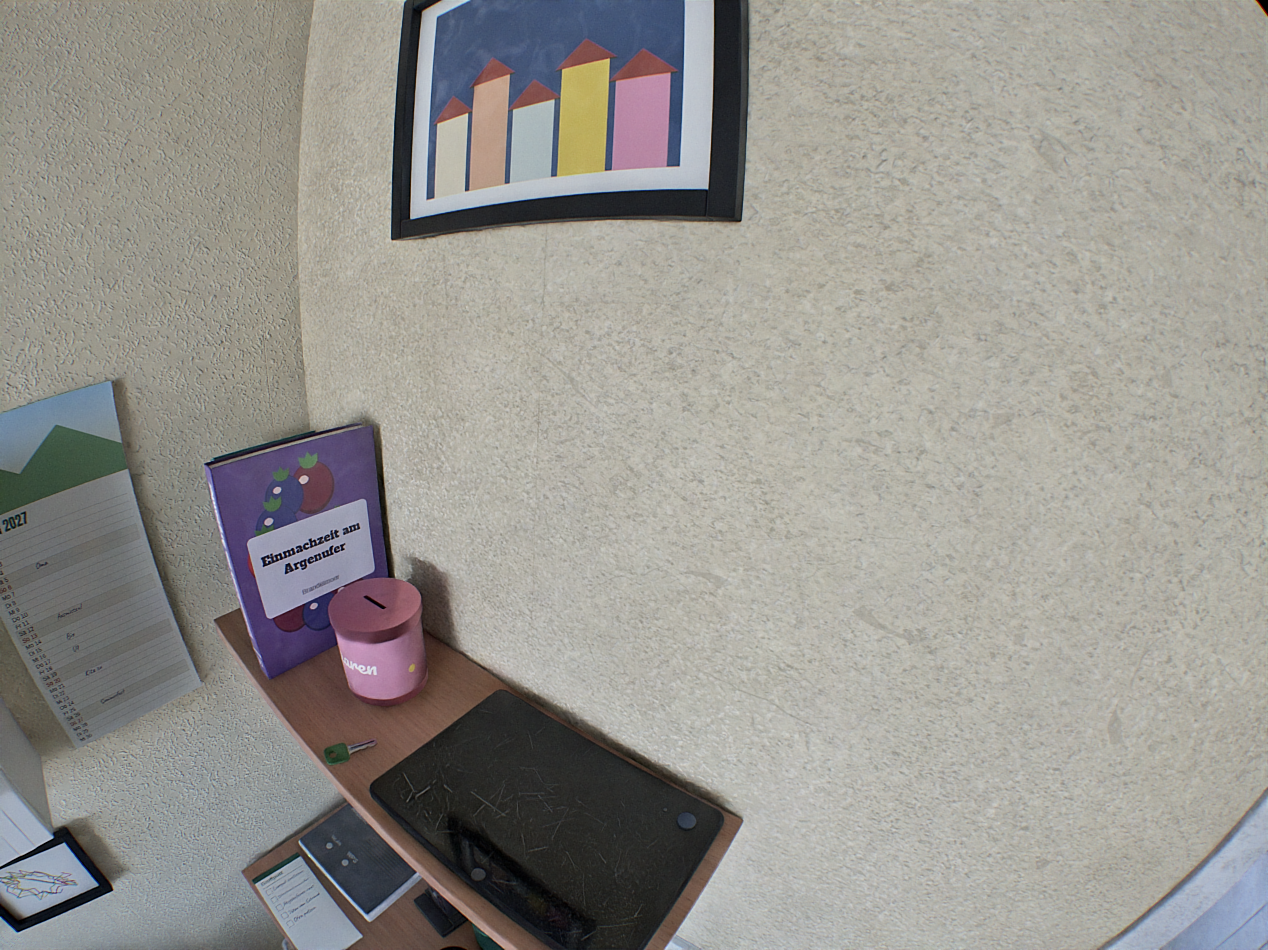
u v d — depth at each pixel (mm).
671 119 216
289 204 477
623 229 272
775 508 277
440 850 324
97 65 218
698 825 351
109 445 407
